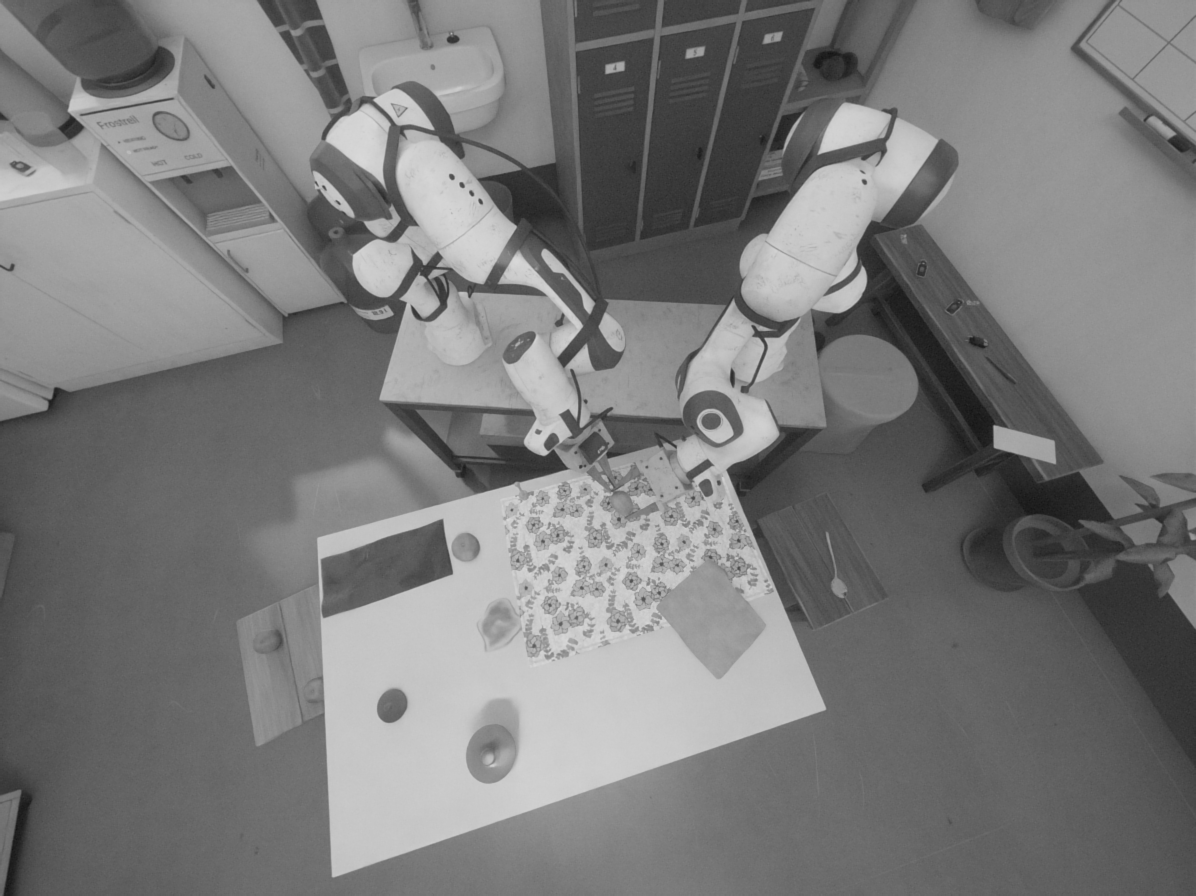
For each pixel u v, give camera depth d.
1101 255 1.325
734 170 1.959
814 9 1.464
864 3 1.848
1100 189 1.289
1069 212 1.372
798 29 1.506
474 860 1.368
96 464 1.886
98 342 1.805
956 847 1.363
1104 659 1.551
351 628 0.938
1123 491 1.424
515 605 0.950
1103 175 1.275
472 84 1.658
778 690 0.883
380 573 0.978
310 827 1.405
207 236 1.696
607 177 1.817
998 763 1.442
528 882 1.347
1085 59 1.236
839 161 0.534
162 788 1.450
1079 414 1.486
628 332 1.255
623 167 1.796
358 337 2.113
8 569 1.724
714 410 0.691
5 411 1.879
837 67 1.835
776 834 1.382
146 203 1.494
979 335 1.558
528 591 0.958
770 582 0.961
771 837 1.379
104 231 1.436
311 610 1.226
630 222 2.063
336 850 0.798
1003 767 1.438
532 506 1.030
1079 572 1.458
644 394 1.179
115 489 1.842
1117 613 1.530
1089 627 1.590
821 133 0.551
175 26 1.402
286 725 1.123
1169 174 1.152
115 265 1.544
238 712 1.529
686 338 1.244
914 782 1.426
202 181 1.610
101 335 1.779
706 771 1.446
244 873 1.365
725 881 1.341
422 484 1.830
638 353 1.228
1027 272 1.525
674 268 2.244
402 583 0.969
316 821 1.411
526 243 0.621
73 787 1.454
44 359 1.807
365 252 0.874
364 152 0.566
